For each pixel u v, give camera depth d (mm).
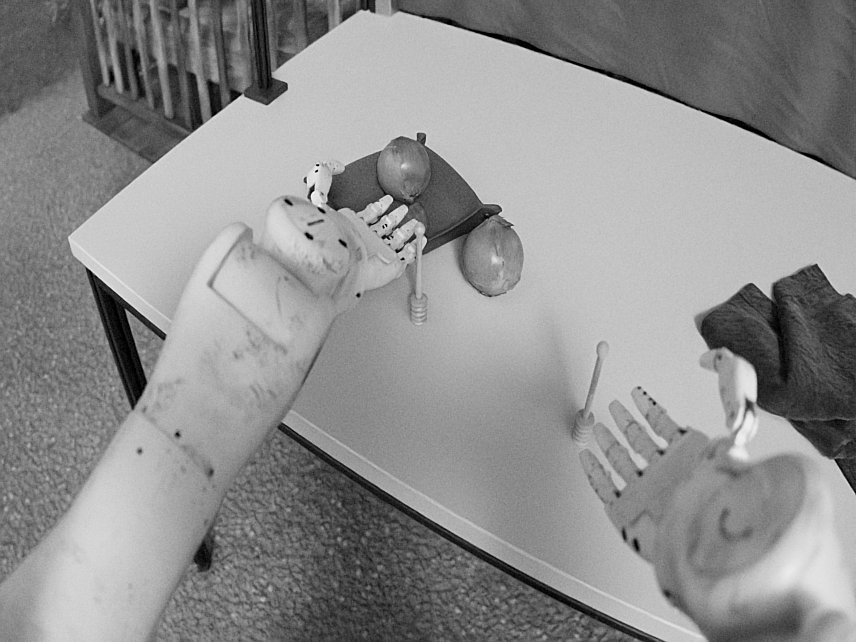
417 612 1225
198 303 397
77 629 266
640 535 340
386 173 838
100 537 303
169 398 365
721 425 611
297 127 1024
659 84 1139
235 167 943
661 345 697
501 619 1210
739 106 1069
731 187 924
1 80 3038
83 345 1713
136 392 965
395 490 590
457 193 860
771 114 1027
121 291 772
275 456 1498
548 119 1051
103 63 2516
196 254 802
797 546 189
